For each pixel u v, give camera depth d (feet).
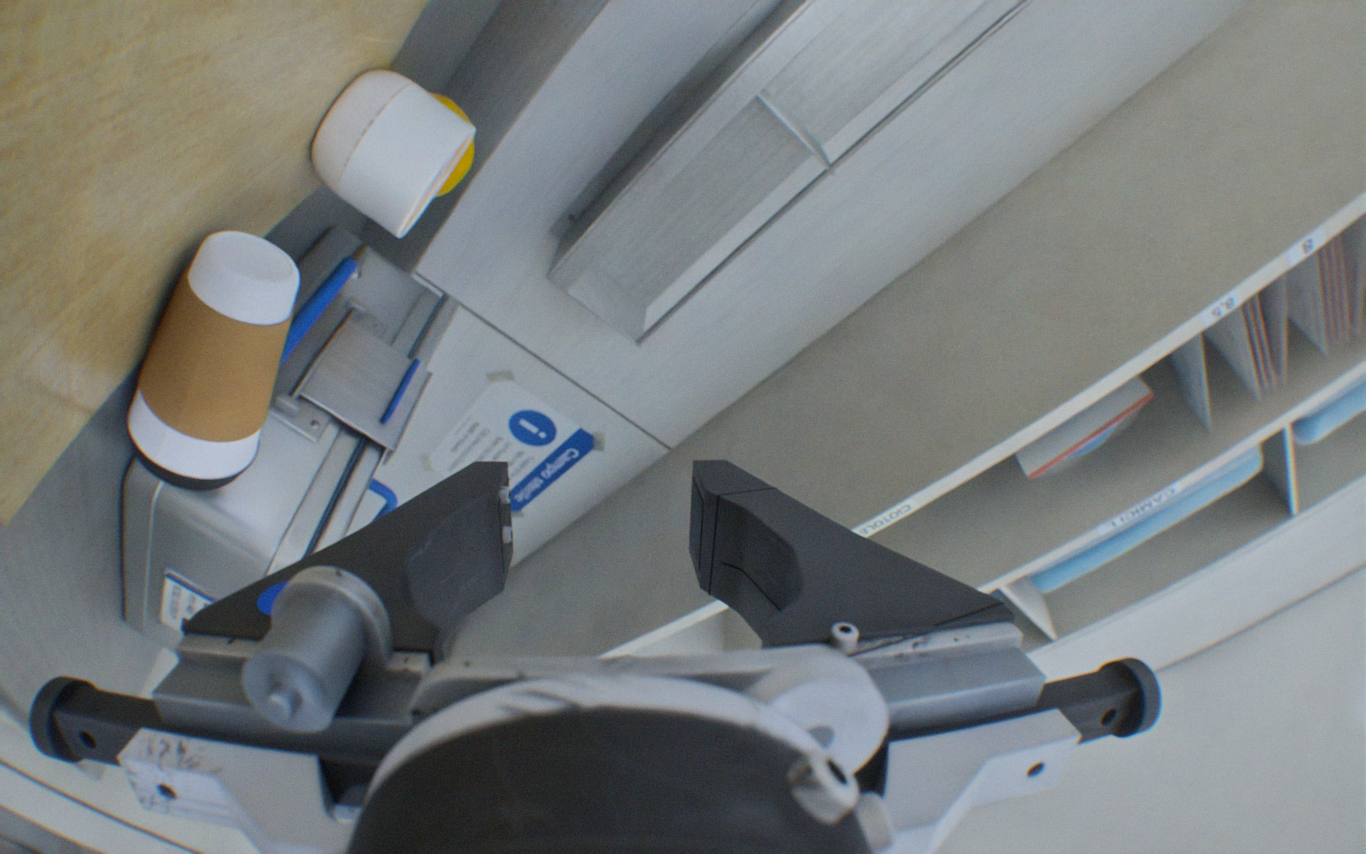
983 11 1.405
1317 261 0.935
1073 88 1.501
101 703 0.216
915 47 1.504
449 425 2.759
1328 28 0.922
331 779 0.218
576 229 1.917
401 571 0.319
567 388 2.549
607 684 0.166
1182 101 1.289
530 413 2.661
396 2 0.789
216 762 0.199
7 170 0.269
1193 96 1.259
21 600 0.598
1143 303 1.193
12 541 0.516
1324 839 2.529
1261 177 1.009
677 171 1.610
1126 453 1.604
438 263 2.168
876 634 0.271
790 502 0.426
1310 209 0.880
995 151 1.691
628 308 2.118
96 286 0.476
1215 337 1.305
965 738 0.230
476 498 0.422
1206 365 1.475
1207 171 1.151
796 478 1.962
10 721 1.541
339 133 0.856
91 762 1.583
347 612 0.230
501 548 0.455
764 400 2.352
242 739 0.216
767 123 1.724
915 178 1.798
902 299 1.976
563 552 3.080
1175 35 1.308
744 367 2.401
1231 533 1.682
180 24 0.361
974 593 0.300
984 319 1.621
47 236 0.353
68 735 0.207
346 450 1.177
